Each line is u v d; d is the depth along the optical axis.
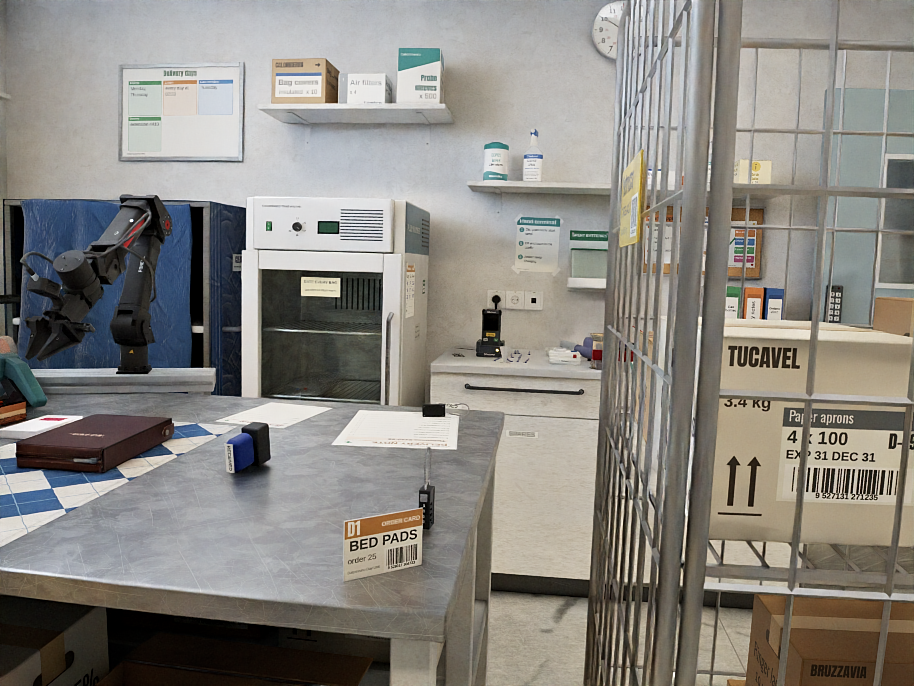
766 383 0.728
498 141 3.156
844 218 2.778
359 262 2.612
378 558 0.710
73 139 3.393
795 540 0.664
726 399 0.732
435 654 0.683
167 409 1.454
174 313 2.752
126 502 0.891
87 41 3.337
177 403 1.518
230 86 3.268
